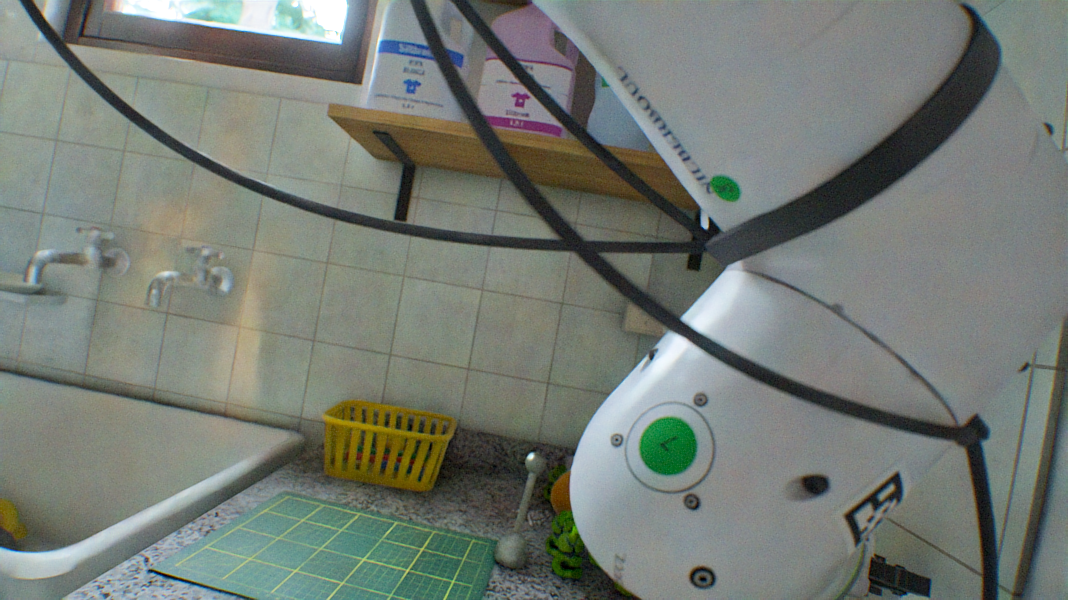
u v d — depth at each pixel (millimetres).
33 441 933
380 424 885
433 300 954
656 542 165
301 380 962
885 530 444
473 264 952
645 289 937
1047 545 308
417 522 653
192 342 973
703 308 203
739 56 149
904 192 153
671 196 867
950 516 379
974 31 147
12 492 925
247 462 753
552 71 794
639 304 139
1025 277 157
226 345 970
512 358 946
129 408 934
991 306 157
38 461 929
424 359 953
